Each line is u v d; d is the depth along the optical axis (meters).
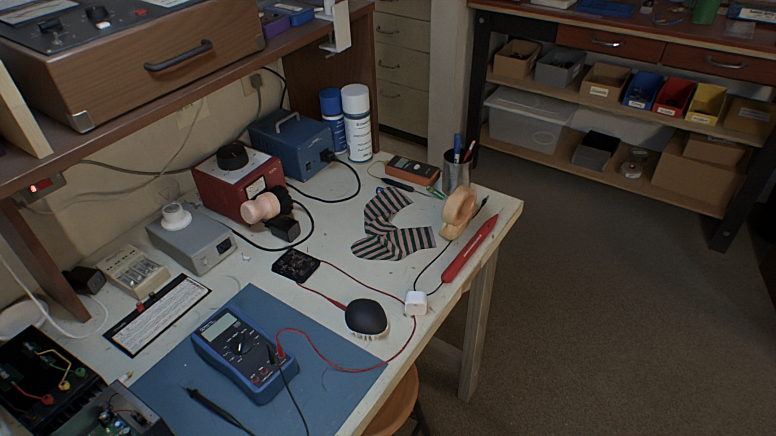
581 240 2.145
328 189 1.175
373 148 1.275
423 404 1.597
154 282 0.941
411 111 2.589
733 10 1.715
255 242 1.043
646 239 2.135
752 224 2.181
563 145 2.448
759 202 2.292
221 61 0.791
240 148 1.058
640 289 1.925
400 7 2.274
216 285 0.954
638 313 1.839
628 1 1.929
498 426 1.533
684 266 2.008
